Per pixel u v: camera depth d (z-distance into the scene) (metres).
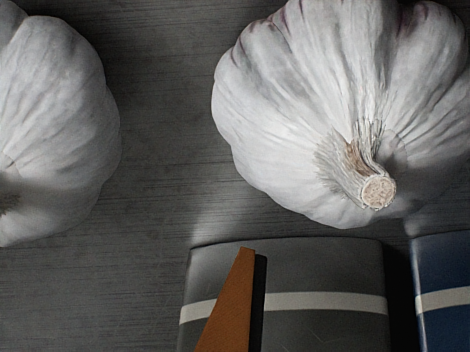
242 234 0.341
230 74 0.285
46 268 0.349
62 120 0.282
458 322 0.306
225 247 0.339
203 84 0.318
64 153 0.284
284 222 0.338
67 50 0.285
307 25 0.276
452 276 0.321
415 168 0.277
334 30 0.272
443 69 0.274
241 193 0.334
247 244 0.339
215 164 0.330
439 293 0.317
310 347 0.302
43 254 0.347
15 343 0.363
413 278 0.325
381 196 0.265
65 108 0.282
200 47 0.313
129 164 0.331
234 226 0.340
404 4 0.305
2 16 0.284
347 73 0.269
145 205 0.337
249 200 0.335
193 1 0.306
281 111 0.275
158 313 0.356
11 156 0.278
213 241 0.343
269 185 0.287
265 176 0.285
